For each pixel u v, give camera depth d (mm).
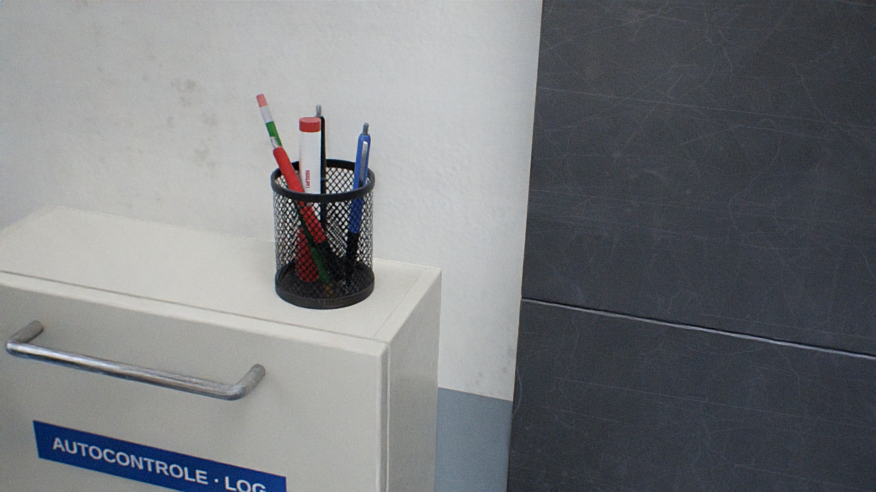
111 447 864
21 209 990
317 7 817
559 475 871
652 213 752
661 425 822
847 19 660
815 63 677
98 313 809
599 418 836
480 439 941
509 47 784
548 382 837
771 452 803
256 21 837
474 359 908
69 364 783
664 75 709
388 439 801
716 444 814
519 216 839
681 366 796
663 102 717
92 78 906
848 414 771
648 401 817
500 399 917
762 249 739
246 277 851
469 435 943
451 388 928
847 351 754
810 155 702
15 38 913
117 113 913
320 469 807
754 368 778
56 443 882
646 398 816
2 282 828
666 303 778
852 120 685
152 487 871
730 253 747
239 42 850
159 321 794
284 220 783
